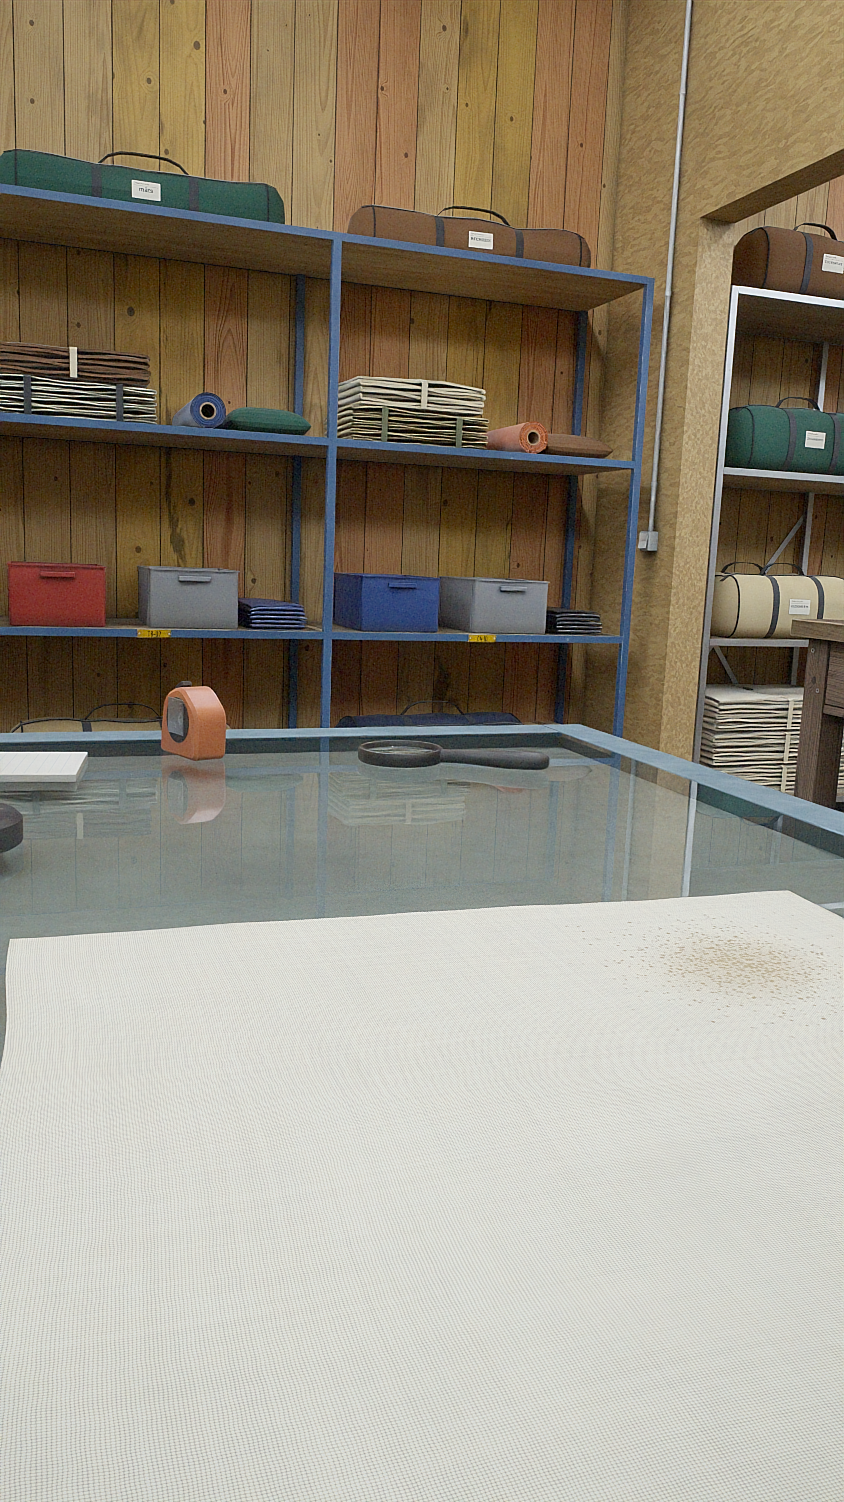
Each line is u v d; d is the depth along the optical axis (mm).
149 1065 431
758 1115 411
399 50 4141
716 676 5102
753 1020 498
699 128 3964
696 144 3984
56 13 3742
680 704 4299
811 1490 244
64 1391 264
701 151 3955
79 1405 260
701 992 528
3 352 3513
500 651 4709
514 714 4784
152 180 3603
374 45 4107
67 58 3775
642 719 4416
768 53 3591
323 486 4329
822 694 2531
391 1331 289
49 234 3734
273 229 3575
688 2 3976
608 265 4573
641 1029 483
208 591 3763
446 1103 408
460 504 4534
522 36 4289
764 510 5034
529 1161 373
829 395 5045
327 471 3774
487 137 4311
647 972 551
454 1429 257
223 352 4114
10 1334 281
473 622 4122
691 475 4141
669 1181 364
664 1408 267
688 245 4044
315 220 4145
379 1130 388
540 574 4711
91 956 540
